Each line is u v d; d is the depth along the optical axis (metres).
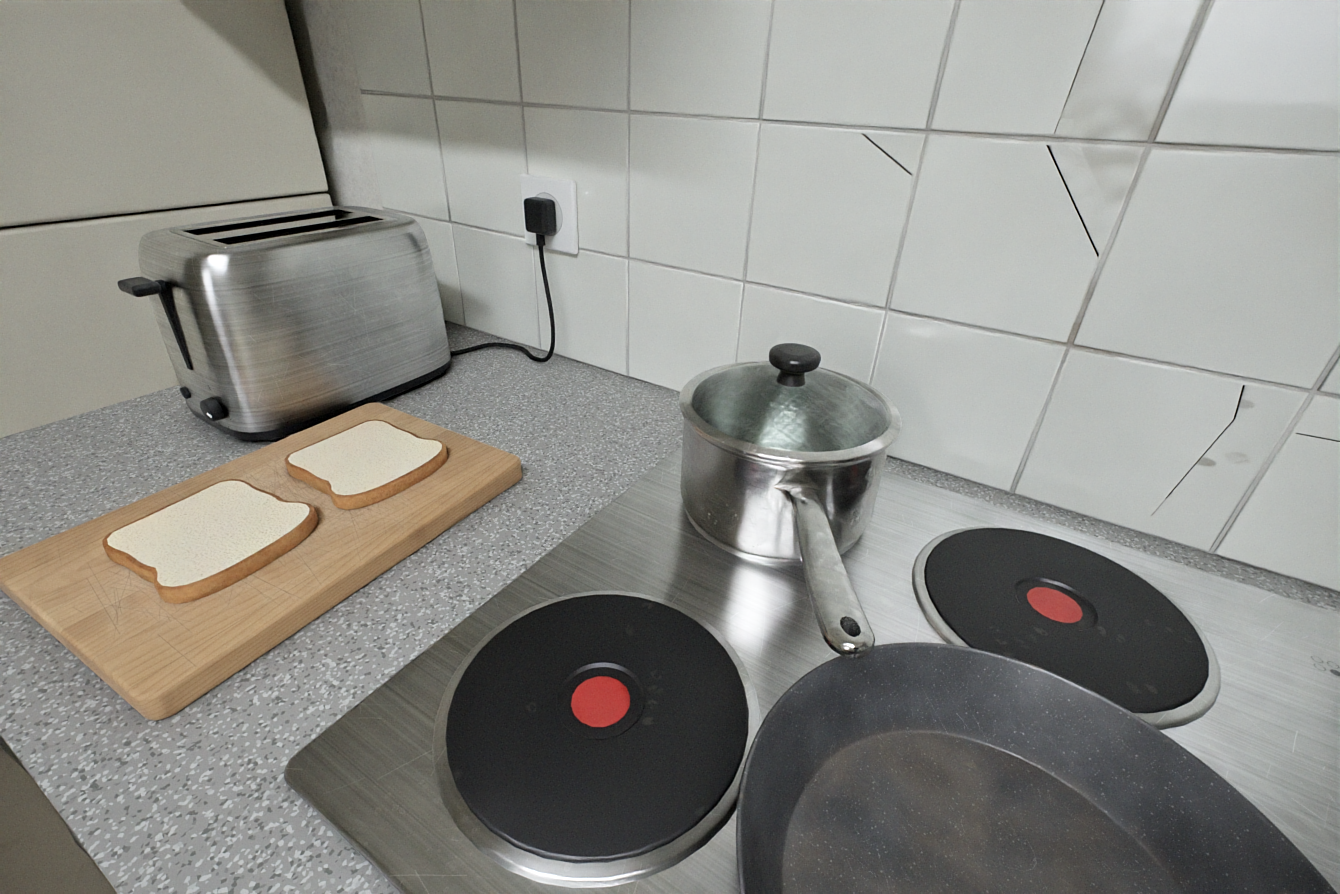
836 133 0.562
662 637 0.422
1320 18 0.392
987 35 0.478
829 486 0.459
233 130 0.834
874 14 0.511
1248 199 0.439
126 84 0.735
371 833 0.318
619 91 0.659
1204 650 0.430
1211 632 0.455
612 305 0.783
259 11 0.821
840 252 0.603
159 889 0.301
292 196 0.926
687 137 0.639
